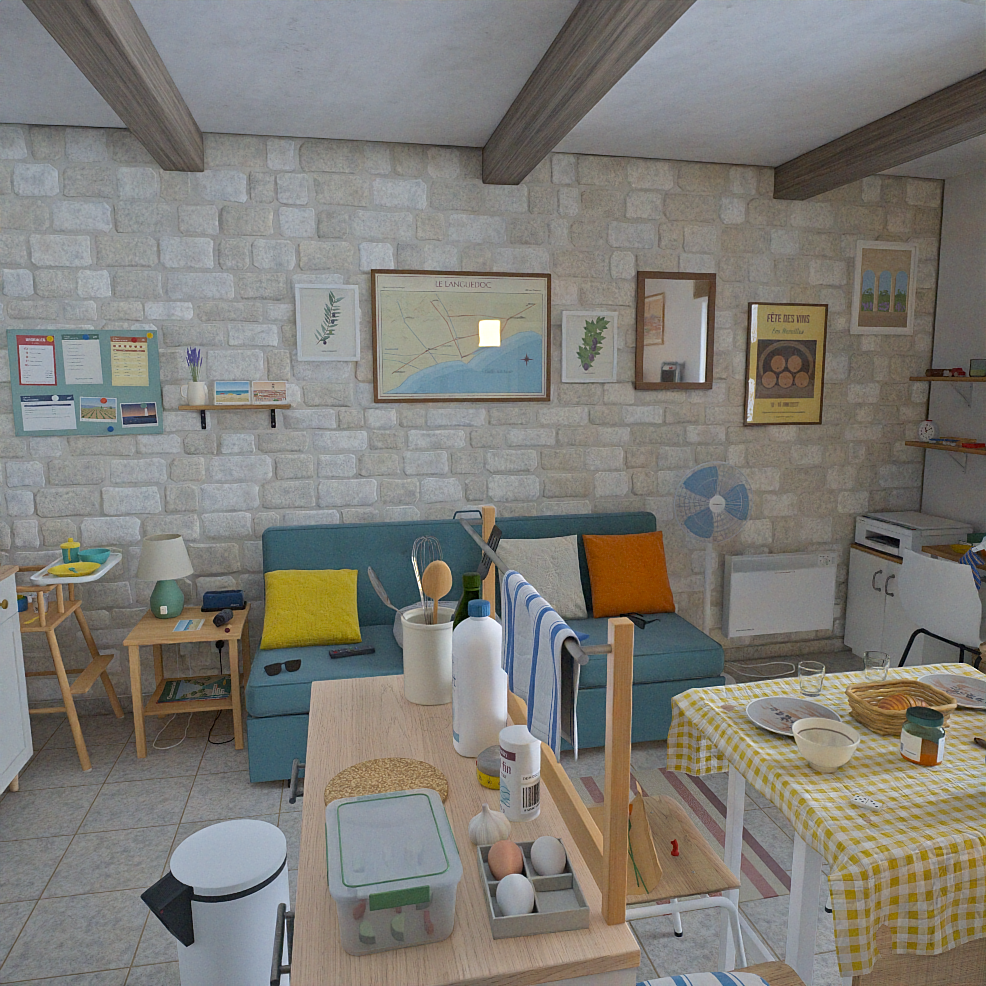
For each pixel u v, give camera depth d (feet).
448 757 4.009
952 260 12.981
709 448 12.854
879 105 9.501
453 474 12.019
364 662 9.696
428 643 4.579
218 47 7.814
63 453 10.802
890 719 5.348
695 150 11.515
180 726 10.977
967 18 7.113
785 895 7.362
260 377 11.222
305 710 9.173
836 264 12.866
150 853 8.020
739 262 12.487
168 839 8.271
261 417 11.275
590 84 7.517
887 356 13.328
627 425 12.526
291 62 8.220
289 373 11.287
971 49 7.801
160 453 11.066
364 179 11.116
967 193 12.604
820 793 4.645
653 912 5.124
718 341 12.616
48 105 9.414
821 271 12.820
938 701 5.643
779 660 13.516
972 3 6.382
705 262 12.387
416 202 11.300
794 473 13.271
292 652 10.027
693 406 12.723
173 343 10.886
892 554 12.602
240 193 10.781
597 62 6.979
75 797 9.083
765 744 5.299
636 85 8.915
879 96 9.190
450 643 4.631
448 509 12.075
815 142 11.066
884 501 13.728
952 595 9.807
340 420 11.523
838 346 13.095
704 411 12.778
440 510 12.055
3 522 10.745
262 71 8.458
